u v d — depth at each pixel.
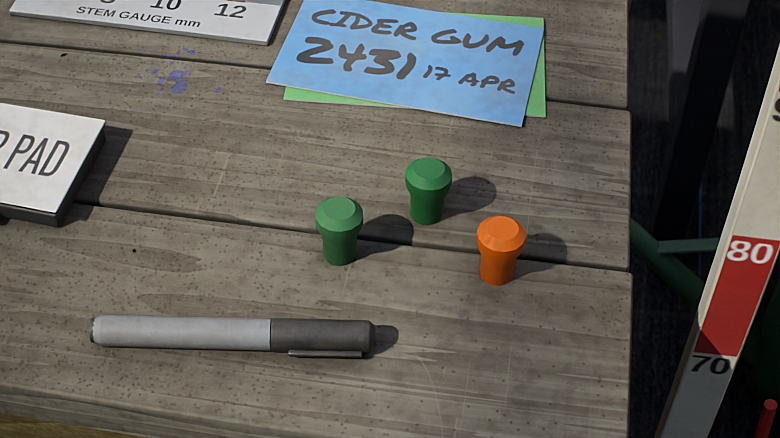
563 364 0.592
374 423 0.567
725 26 1.430
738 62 2.030
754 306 0.668
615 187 0.674
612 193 0.671
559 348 0.598
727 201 1.806
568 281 0.627
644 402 1.558
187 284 0.621
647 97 1.961
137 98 0.717
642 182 1.829
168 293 0.617
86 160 0.667
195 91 0.721
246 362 0.589
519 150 0.693
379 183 0.673
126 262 0.630
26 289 0.616
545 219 0.657
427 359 0.592
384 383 0.582
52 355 0.588
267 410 0.570
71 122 0.679
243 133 0.698
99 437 0.662
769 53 2.049
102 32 0.758
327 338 0.583
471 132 0.702
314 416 0.569
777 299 1.470
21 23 0.764
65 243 0.638
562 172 0.681
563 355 0.595
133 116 0.706
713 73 1.483
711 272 0.668
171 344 0.585
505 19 0.771
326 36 0.754
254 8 0.769
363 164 0.682
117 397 0.573
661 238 1.702
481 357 0.594
